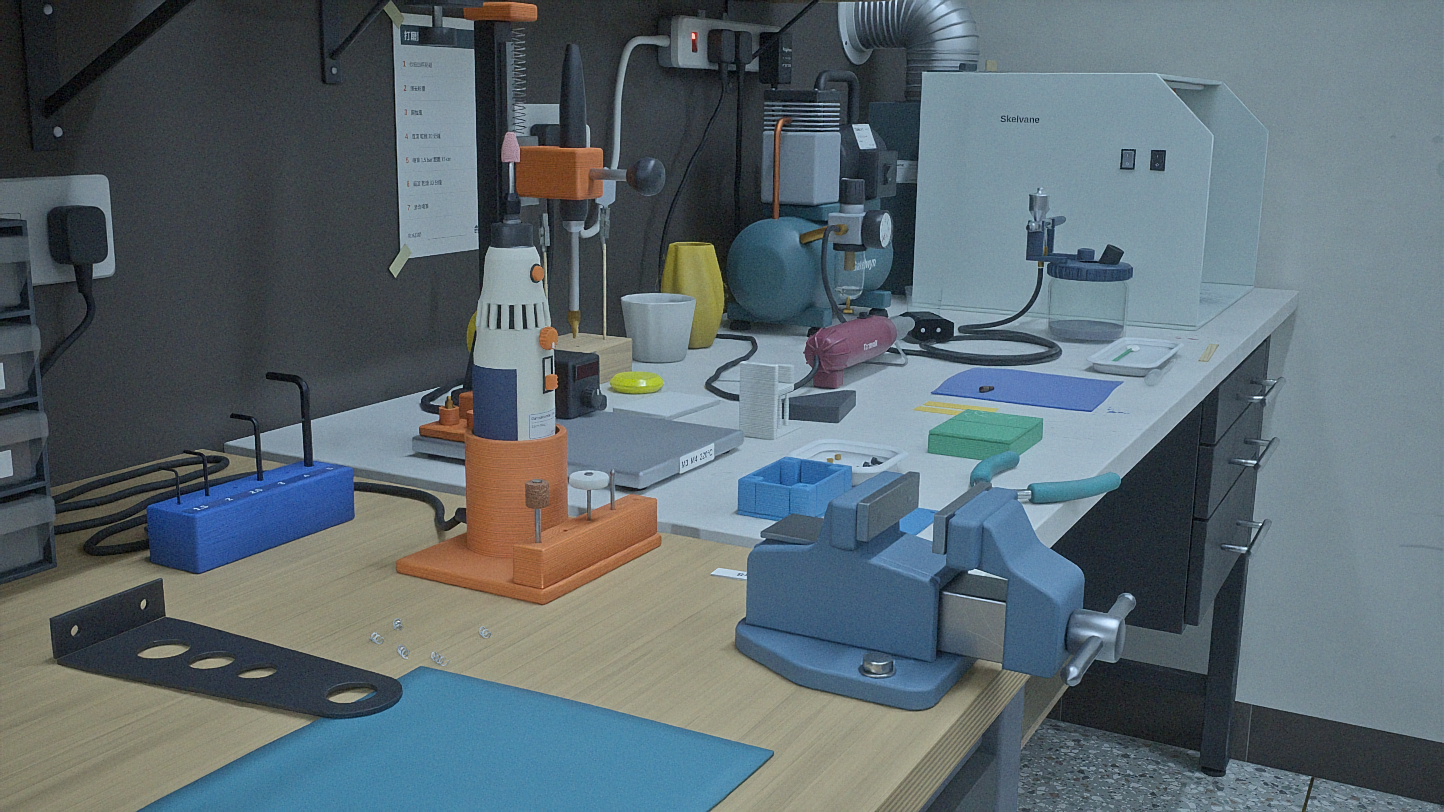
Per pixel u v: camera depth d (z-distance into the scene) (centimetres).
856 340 131.2
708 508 91.5
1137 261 169.0
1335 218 203.6
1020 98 172.3
